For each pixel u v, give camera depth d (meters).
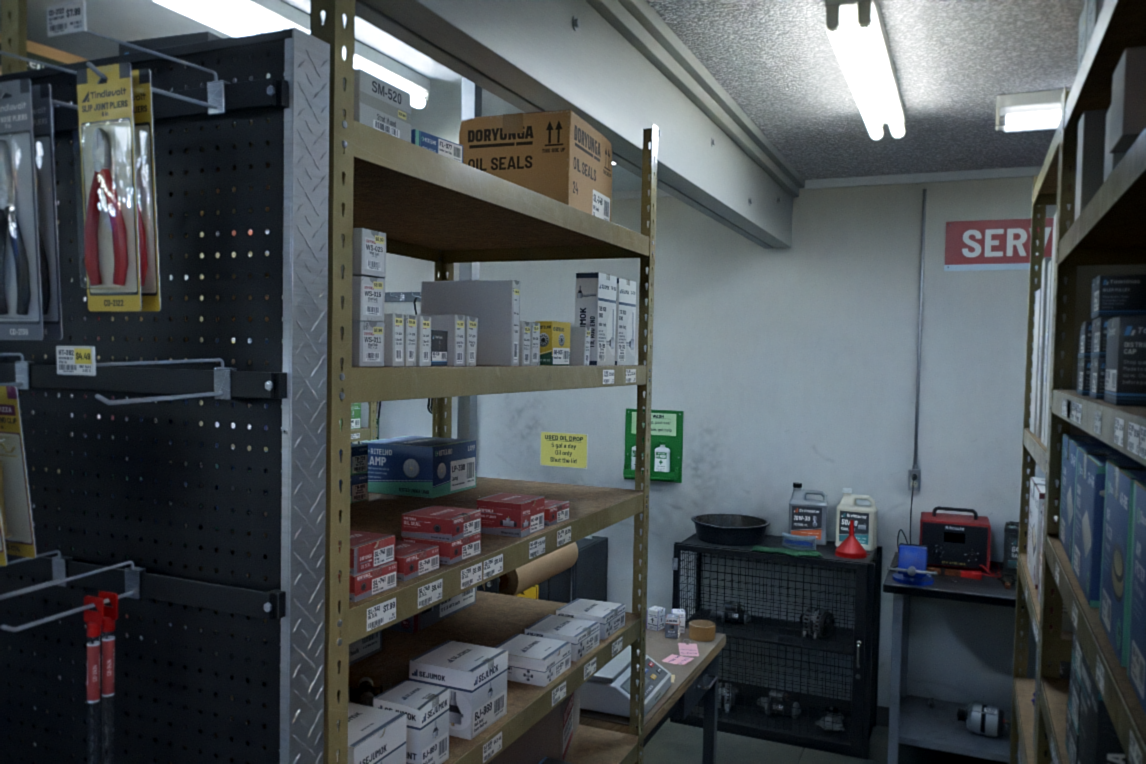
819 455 4.652
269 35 1.026
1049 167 2.306
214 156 1.070
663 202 4.952
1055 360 1.854
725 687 4.616
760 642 4.805
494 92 2.006
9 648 1.254
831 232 4.595
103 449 1.161
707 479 4.897
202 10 2.240
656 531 5.025
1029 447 2.421
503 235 2.099
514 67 1.829
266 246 1.042
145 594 1.108
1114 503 1.147
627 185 4.868
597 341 1.915
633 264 5.034
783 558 4.283
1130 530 1.037
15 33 1.310
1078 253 1.829
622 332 2.068
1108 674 1.033
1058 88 3.014
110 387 1.122
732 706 4.610
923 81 2.967
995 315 4.300
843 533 4.475
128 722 1.157
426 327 1.307
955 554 4.130
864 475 4.565
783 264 4.698
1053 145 2.030
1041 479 2.521
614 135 2.375
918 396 4.424
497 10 1.745
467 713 1.487
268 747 1.063
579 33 2.106
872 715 4.440
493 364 1.568
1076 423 1.418
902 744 4.346
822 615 4.407
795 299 4.678
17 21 1.307
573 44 2.077
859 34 2.424
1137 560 0.974
